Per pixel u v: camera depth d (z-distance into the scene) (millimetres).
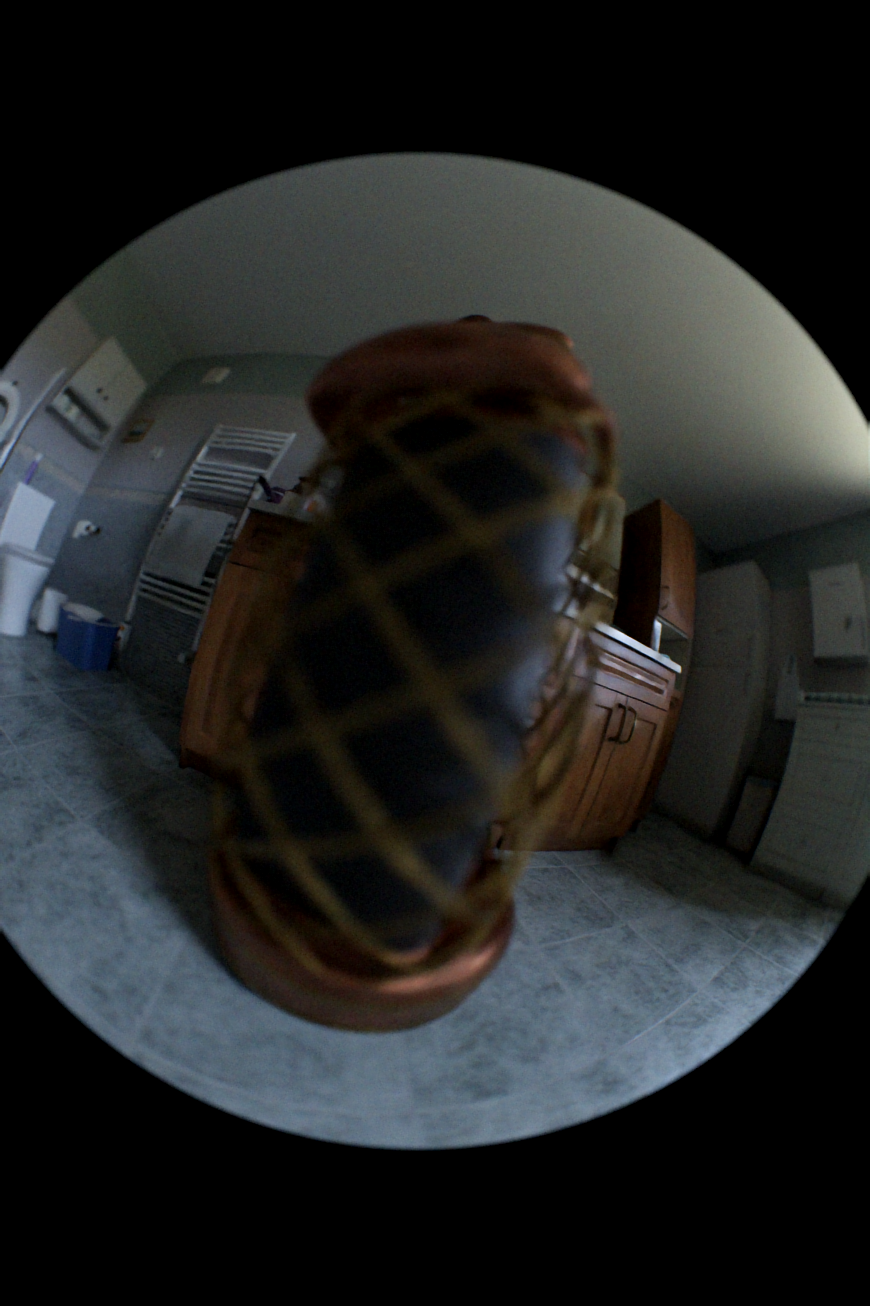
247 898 232
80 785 335
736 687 1149
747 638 1122
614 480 247
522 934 439
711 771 1153
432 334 198
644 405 964
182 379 1090
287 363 1223
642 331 532
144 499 1081
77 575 986
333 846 172
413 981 170
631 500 1558
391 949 195
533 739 825
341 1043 132
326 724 187
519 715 219
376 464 276
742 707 1069
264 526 716
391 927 160
